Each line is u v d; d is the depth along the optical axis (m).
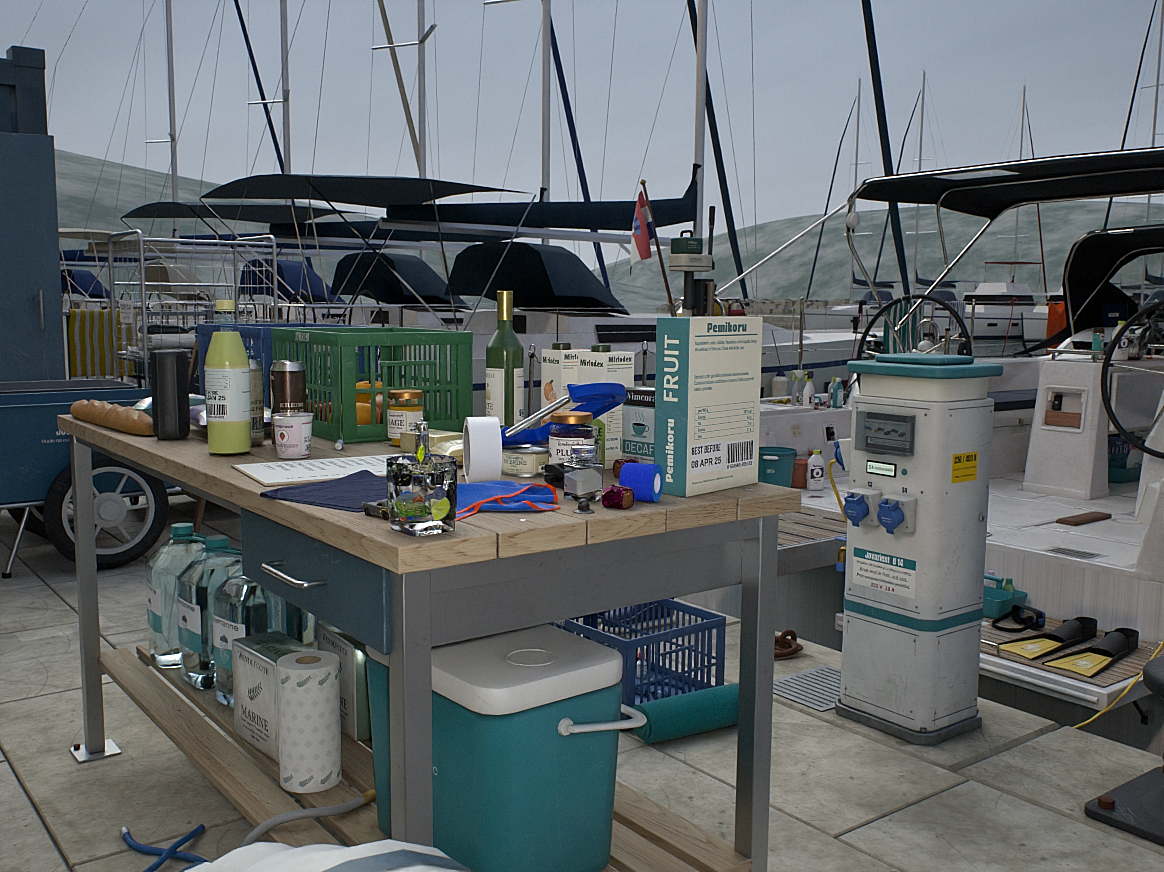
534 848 1.642
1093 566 4.914
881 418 2.901
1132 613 4.789
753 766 1.764
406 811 1.382
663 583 1.657
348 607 1.454
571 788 1.672
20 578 4.488
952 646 2.900
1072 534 5.507
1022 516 5.959
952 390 2.805
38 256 6.436
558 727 1.636
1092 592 4.927
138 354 5.694
